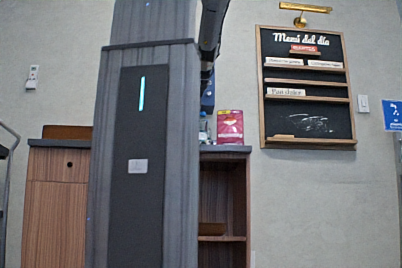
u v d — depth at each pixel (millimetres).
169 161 922
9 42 2283
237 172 1959
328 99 2238
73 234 1567
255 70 2320
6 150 1889
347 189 2155
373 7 2522
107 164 947
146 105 969
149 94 976
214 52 1535
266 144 2178
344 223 2100
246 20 2413
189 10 1046
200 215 2045
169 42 1008
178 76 978
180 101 959
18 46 2278
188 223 874
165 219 886
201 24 1460
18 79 2218
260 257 2026
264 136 2198
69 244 1555
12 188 2041
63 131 1717
